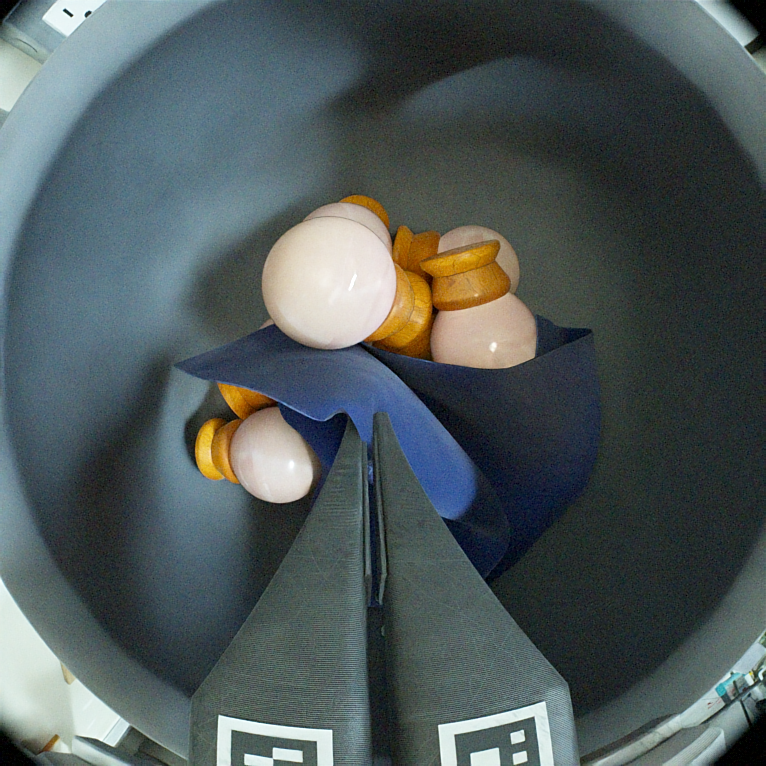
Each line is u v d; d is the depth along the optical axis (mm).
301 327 153
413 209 268
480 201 252
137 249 195
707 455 142
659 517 166
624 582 157
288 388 106
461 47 140
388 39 140
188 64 107
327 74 170
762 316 93
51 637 70
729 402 129
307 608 56
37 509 98
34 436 115
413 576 63
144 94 104
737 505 98
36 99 54
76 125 78
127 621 114
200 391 266
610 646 120
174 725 77
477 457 244
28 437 109
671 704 55
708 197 106
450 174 245
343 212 197
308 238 143
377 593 76
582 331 220
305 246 142
